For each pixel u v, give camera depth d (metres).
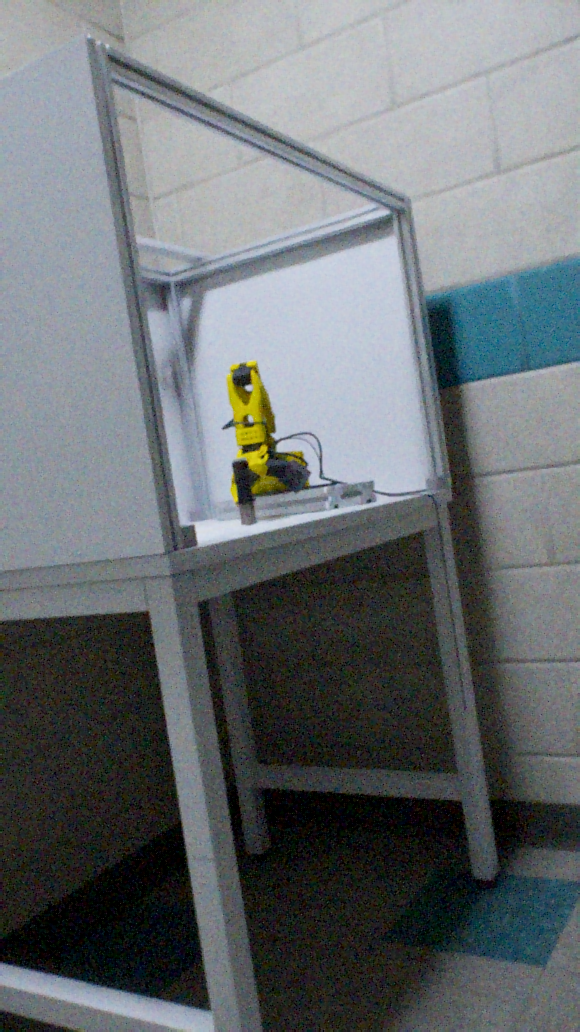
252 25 2.068
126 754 1.981
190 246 2.225
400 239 1.739
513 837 1.947
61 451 1.062
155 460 1.001
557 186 1.756
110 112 1.001
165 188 2.245
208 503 2.058
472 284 1.869
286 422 1.950
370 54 1.927
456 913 1.694
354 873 1.927
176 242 2.246
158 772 2.063
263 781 2.024
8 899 1.674
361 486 1.582
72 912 1.797
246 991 1.053
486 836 1.759
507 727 1.931
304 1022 1.425
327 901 1.819
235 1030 1.041
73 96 0.994
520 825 1.936
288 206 2.070
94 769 1.894
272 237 1.884
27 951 1.693
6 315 1.085
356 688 2.115
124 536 1.026
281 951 1.651
